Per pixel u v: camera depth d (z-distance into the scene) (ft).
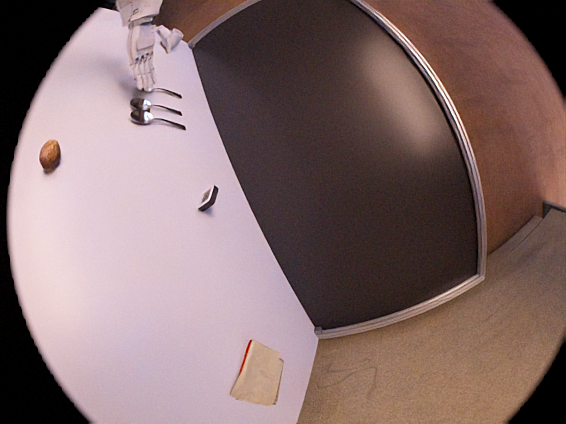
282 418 0.769
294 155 1.598
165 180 0.928
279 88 1.445
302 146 1.558
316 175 1.598
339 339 2.173
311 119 1.469
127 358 0.299
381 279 1.688
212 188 1.163
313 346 1.816
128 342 0.356
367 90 1.257
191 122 1.311
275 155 1.642
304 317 1.952
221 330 0.903
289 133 1.553
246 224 1.671
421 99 1.126
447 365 0.858
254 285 1.418
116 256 0.492
